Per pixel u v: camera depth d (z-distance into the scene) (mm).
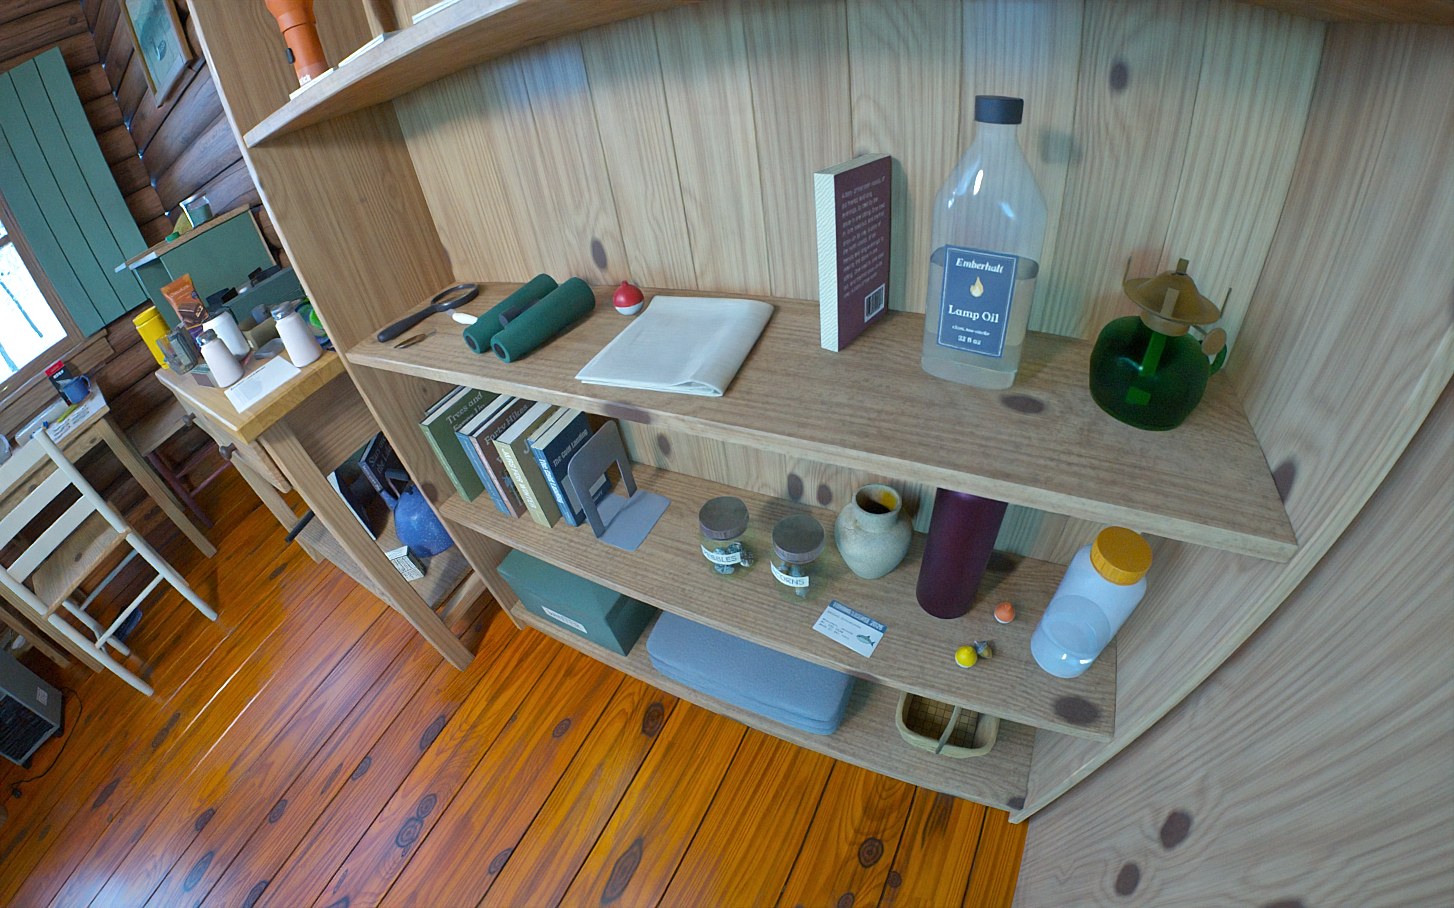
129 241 1356
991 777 785
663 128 550
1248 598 320
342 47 567
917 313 567
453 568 1190
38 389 1206
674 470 959
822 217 438
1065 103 368
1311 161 269
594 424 978
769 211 568
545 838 860
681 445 904
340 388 801
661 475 954
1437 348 155
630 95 536
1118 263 432
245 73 462
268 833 827
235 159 1088
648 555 815
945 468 379
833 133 481
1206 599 390
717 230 611
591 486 811
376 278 745
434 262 838
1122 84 334
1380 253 200
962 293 400
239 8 417
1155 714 436
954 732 856
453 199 758
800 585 685
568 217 690
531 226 729
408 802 912
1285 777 242
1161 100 326
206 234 1050
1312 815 201
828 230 442
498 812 901
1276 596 293
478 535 1066
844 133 476
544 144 625
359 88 418
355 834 849
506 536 880
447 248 841
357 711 1083
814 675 884
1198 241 379
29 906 515
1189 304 321
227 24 414
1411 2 104
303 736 1025
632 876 801
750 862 807
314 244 635
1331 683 229
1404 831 128
